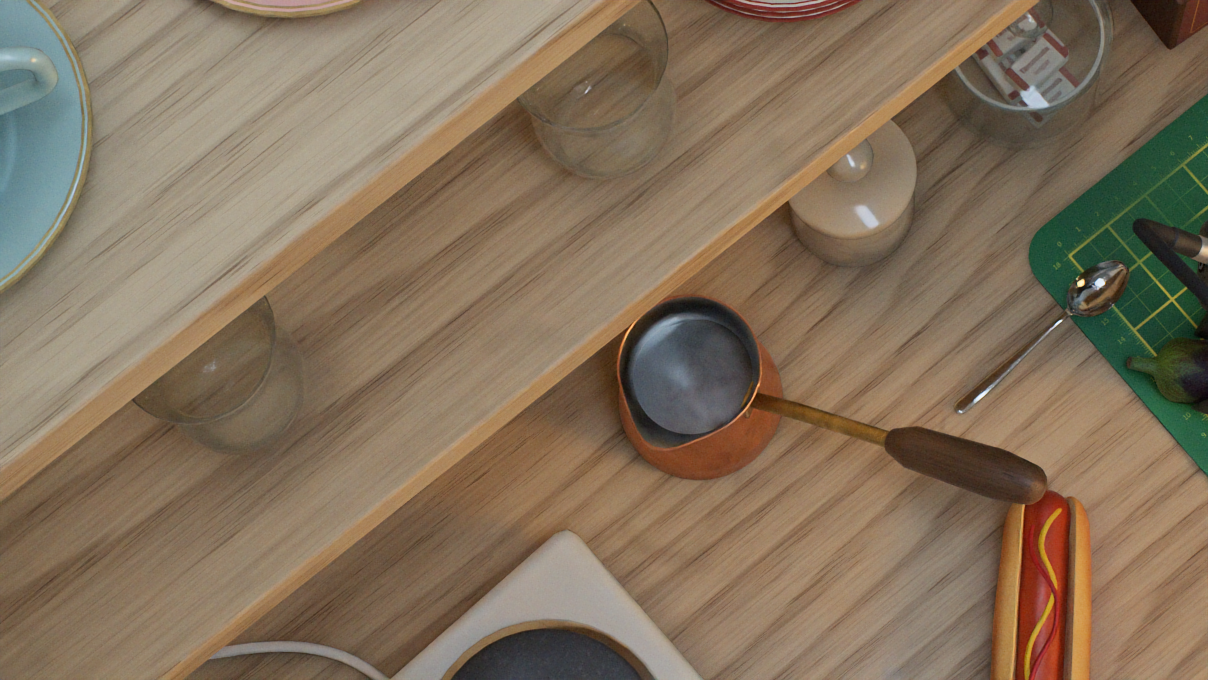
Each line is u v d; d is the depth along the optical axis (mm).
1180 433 1477
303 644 1495
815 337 1512
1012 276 1509
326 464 1089
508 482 1510
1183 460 1476
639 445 1489
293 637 1503
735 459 1480
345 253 1108
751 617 1480
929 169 1527
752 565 1487
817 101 1102
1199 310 1491
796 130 1101
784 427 1502
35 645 1084
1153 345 1489
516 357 1091
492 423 1093
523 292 1097
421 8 823
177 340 812
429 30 821
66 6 835
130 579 1086
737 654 1476
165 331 808
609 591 1439
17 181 817
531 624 1435
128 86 827
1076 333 1498
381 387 1094
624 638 1432
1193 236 1290
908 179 1457
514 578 1446
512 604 1442
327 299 1104
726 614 1482
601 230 1099
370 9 824
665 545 1494
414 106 816
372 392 1093
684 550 1492
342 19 825
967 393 1494
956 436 1491
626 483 1504
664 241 1096
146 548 1088
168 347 812
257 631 1506
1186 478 1474
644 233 1097
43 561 1091
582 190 1104
